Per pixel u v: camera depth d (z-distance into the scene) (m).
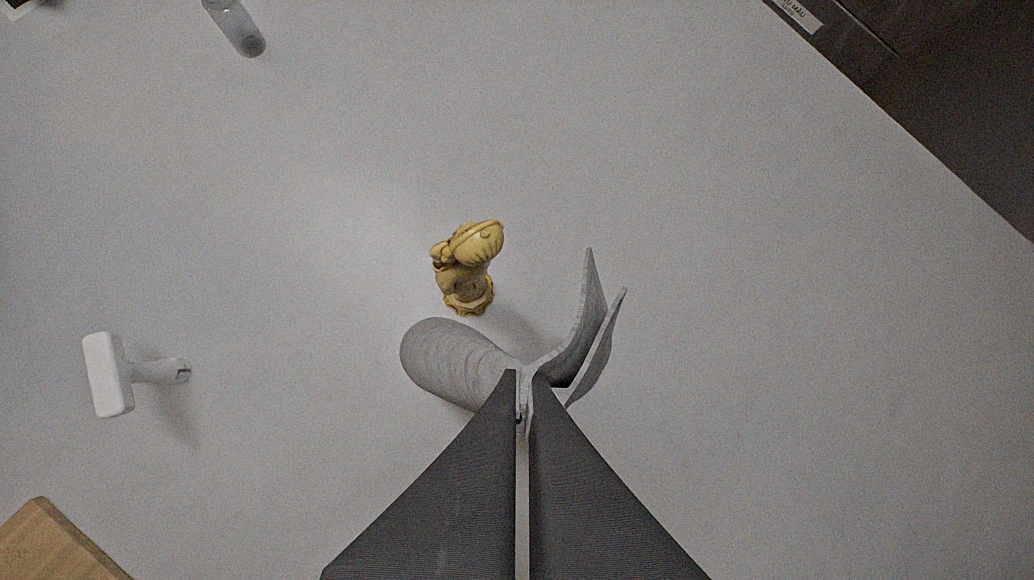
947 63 1.619
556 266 0.536
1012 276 0.614
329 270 0.503
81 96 0.498
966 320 0.595
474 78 0.560
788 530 0.523
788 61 0.622
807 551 0.522
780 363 0.553
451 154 0.541
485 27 0.572
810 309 0.569
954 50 1.632
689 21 0.612
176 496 0.452
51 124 0.490
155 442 0.457
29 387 0.450
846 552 0.528
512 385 0.139
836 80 0.627
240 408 0.471
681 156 0.579
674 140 0.581
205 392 0.469
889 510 0.542
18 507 0.434
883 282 0.588
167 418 0.461
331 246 0.508
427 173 0.534
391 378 0.494
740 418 0.536
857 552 0.529
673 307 0.547
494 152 0.548
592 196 0.556
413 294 0.511
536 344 0.519
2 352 0.452
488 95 0.559
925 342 0.582
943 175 0.625
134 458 0.452
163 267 0.482
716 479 0.522
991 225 0.622
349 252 0.509
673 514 0.510
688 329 0.545
